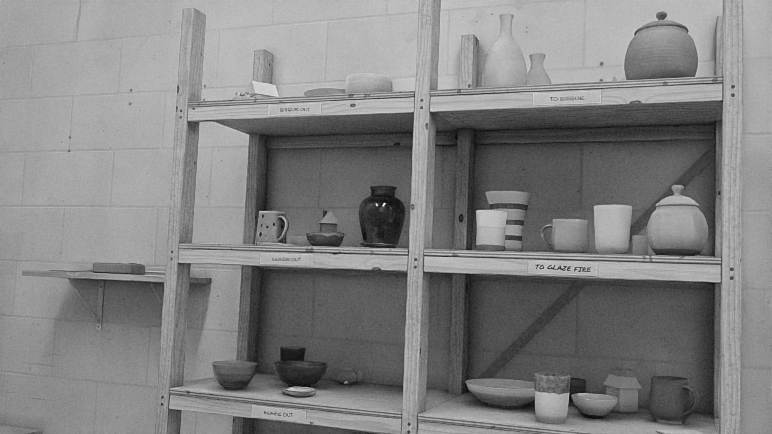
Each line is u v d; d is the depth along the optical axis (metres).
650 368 2.081
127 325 2.675
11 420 2.812
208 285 2.578
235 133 2.595
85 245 2.768
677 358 2.060
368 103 1.936
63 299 2.780
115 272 2.482
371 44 2.452
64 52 2.882
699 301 2.054
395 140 2.363
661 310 2.085
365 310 2.378
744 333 2.010
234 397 1.989
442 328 2.289
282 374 2.150
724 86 1.652
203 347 2.563
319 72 2.506
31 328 2.818
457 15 2.361
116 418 2.656
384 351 2.345
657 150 2.125
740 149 1.630
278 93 2.552
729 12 1.661
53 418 2.748
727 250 1.621
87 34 2.852
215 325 2.555
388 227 2.075
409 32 2.410
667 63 1.751
